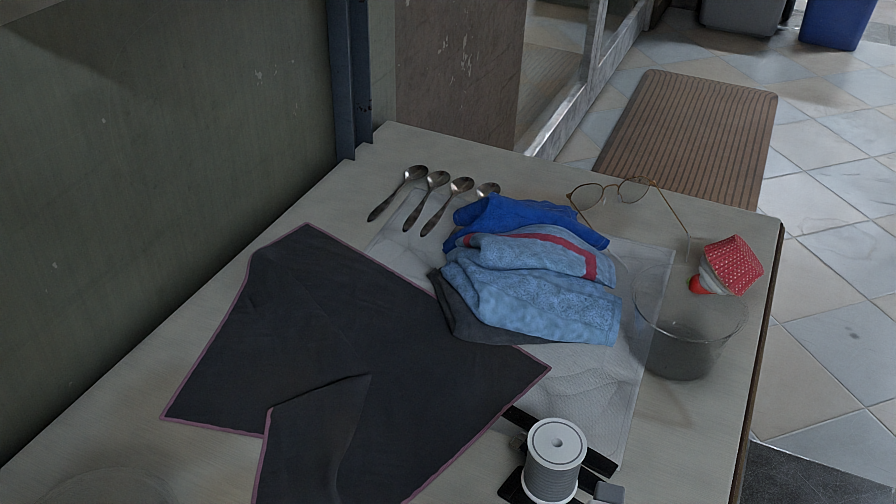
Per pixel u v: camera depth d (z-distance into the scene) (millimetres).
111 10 668
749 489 1630
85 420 723
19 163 626
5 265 641
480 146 1151
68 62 642
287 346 803
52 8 614
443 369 786
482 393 762
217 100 835
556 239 846
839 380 1888
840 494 1627
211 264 909
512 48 1742
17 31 591
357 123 1135
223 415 731
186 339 812
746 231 998
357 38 1051
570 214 979
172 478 676
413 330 830
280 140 971
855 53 3509
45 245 674
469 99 1574
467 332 800
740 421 747
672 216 1020
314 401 730
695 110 2993
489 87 1670
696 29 3682
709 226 1004
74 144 672
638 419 744
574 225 888
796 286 2171
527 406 752
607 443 719
